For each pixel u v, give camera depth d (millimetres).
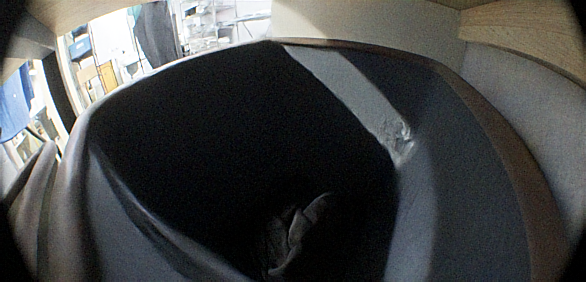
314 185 677
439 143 210
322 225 430
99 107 142
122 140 198
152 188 258
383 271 196
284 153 674
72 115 99
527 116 70
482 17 125
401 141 413
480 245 56
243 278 312
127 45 2858
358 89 422
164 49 1325
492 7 89
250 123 511
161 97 256
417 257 134
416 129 357
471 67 227
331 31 424
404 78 344
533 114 59
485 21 119
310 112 533
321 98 489
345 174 574
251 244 404
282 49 472
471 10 156
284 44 452
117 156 182
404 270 144
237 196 521
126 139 205
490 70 154
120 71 2667
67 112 89
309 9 415
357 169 537
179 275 104
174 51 1445
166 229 211
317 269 350
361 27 376
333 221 437
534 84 54
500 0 64
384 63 354
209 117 376
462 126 148
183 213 338
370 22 357
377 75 378
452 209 117
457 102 173
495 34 101
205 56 309
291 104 557
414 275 118
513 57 87
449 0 180
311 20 432
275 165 688
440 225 125
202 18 2666
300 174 690
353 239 491
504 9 64
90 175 74
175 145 306
